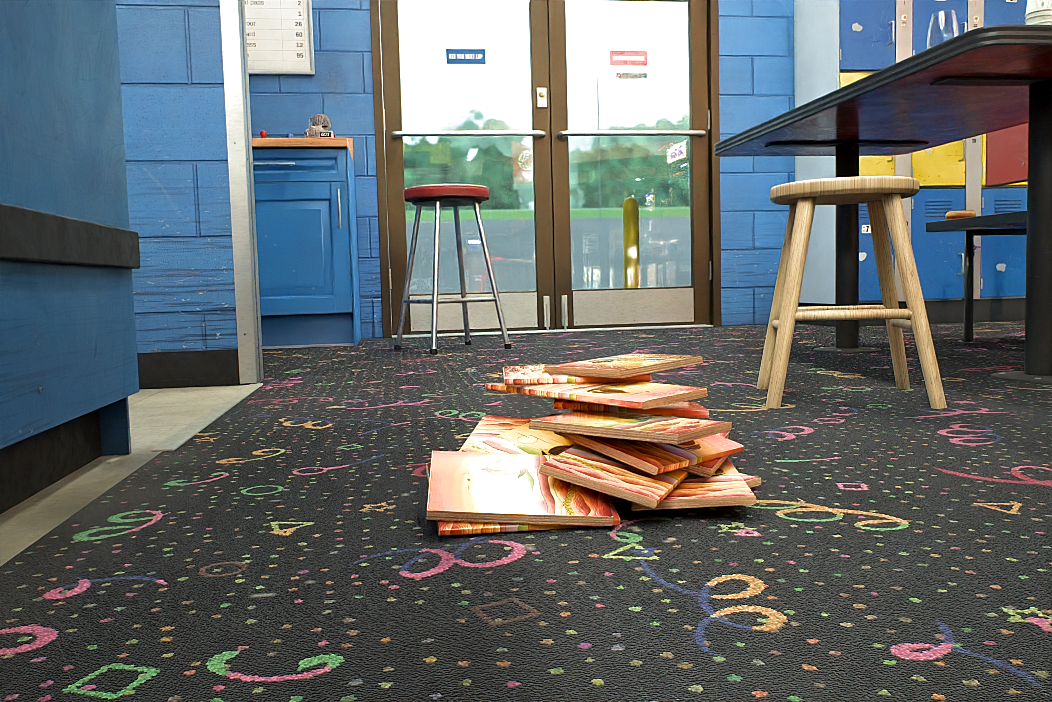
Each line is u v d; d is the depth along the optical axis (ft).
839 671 1.887
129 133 7.652
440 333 14.843
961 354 9.010
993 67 6.267
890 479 3.632
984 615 2.172
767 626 2.140
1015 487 3.442
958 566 2.538
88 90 4.066
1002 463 3.875
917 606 2.242
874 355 9.160
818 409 5.578
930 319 14.489
